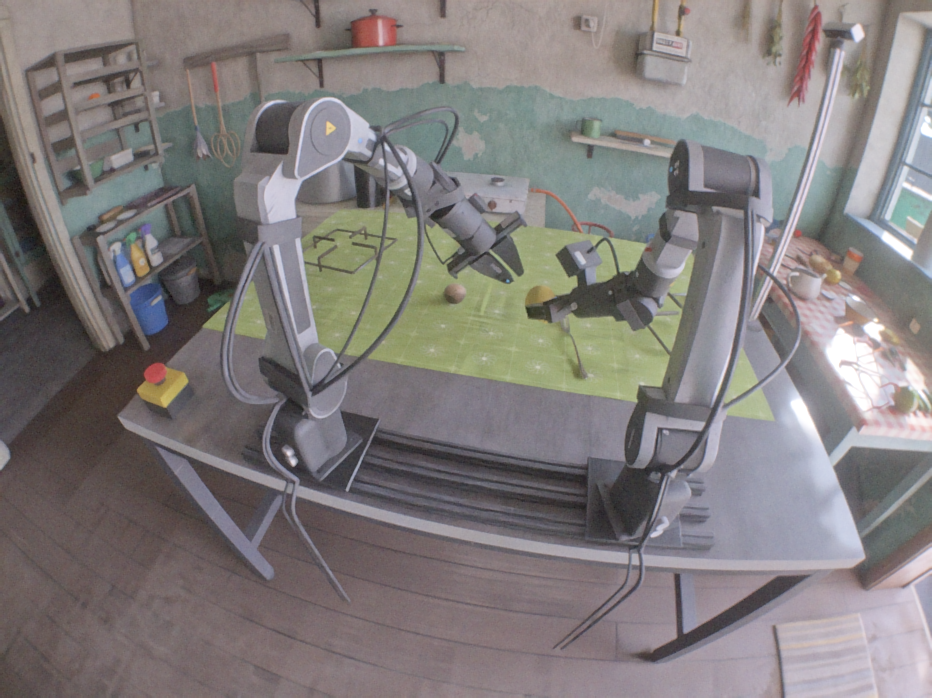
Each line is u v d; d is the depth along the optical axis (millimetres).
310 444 487
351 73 1626
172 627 909
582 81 1475
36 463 1276
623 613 1030
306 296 406
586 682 873
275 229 335
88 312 1771
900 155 1080
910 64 858
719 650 888
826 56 1071
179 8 1453
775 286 1112
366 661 926
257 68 1602
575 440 600
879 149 1137
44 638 739
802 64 1108
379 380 697
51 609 825
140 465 1372
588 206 1817
